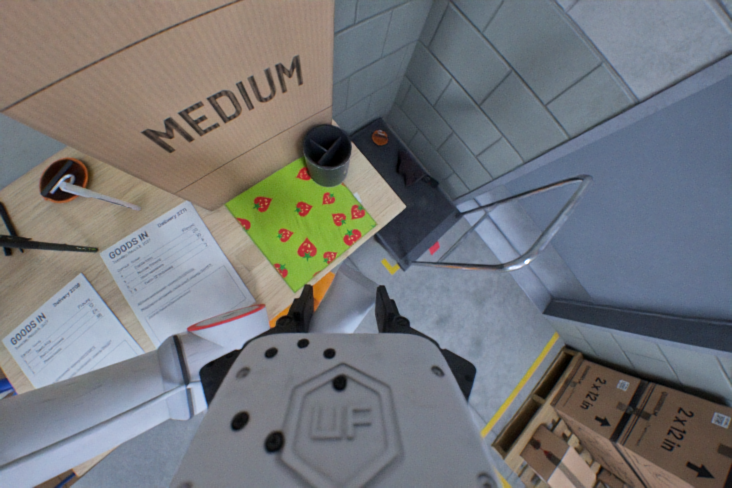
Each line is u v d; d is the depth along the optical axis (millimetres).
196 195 351
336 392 70
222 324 266
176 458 1022
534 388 1415
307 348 87
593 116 656
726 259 653
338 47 702
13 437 132
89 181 393
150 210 405
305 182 465
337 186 476
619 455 960
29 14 103
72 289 357
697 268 743
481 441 58
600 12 501
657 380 1030
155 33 153
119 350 357
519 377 1414
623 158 757
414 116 1311
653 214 777
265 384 71
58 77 134
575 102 672
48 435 145
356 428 59
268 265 427
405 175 1288
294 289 426
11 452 128
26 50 113
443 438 57
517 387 1399
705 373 794
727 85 465
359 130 1387
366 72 922
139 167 240
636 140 696
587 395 1181
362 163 497
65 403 162
